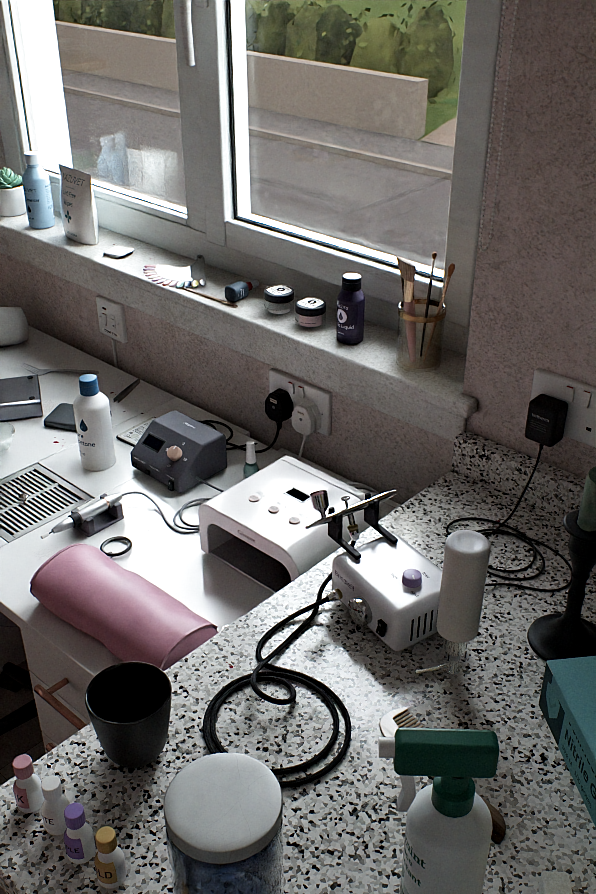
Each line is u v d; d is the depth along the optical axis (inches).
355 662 44.32
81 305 82.45
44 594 53.18
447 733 28.83
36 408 73.05
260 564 57.46
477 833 29.76
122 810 37.36
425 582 45.01
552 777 38.72
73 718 51.53
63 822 36.11
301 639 45.65
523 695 42.56
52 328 87.37
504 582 49.29
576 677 39.84
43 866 35.26
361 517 56.50
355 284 60.88
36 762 39.36
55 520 62.00
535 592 48.61
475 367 55.76
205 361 73.44
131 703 40.32
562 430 52.36
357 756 39.63
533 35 45.55
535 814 37.21
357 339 62.69
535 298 51.16
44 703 58.25
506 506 55.16
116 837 36.32
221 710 41.80
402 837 36.32
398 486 64.18
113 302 78.54
